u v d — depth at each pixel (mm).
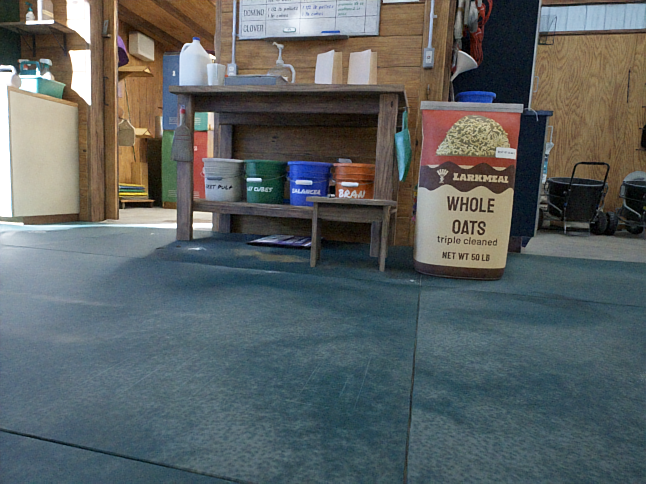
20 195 2847
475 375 823
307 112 2308
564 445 602
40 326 970
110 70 3331
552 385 796
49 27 3078
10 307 1097
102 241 2323
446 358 902
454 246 1743
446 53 2706
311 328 1051
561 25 5837
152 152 5813
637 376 858
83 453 531
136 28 5479
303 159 2892
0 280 1367
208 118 5095
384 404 692
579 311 1345
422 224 1804
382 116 2179
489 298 1458
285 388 730
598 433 638
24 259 1724
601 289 1705
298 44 2821
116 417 615
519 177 2677
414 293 1476
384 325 1104
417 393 737
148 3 4687
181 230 2509
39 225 2916
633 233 4996
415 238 1891
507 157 1703
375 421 640
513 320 1209
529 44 3096
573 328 1161
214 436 581
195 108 2451
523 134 2647
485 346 986
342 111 2261
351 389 739
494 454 573
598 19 5731
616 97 5620
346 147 2817
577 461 566
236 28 2906
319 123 2748
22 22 3056
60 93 3187
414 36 2651
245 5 2862
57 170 3115
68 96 3264
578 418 679
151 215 4226
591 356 956
